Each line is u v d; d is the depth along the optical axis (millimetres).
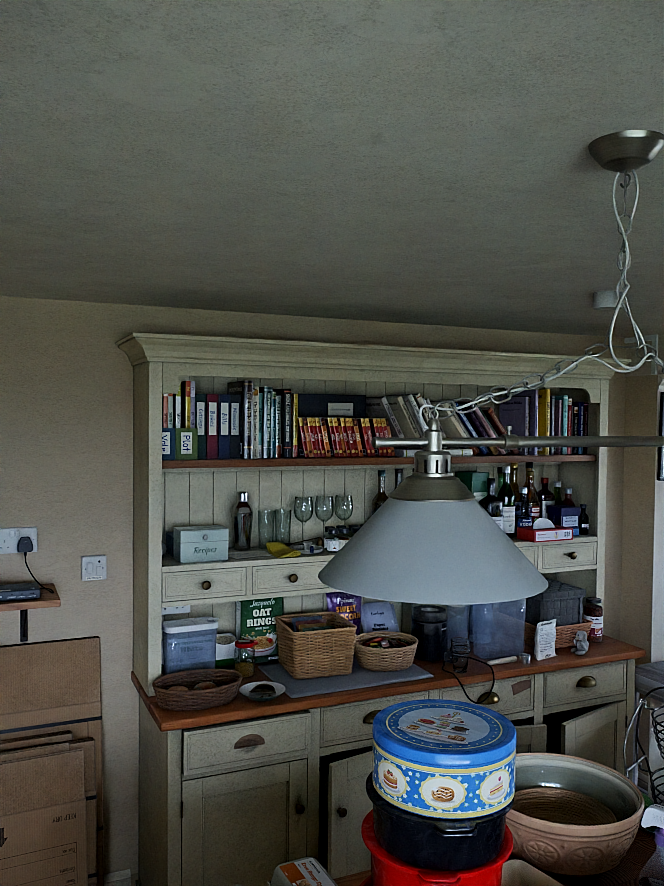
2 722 2658
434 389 3379
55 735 2680
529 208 1502
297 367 2809
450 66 901
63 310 2760
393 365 2953
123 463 2863
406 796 1293
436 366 3029
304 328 3138
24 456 2724
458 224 1631
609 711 3154
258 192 1413
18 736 2675
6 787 2518
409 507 977
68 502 2789
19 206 1524
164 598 2640
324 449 2952
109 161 1249
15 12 790
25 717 2688
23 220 1634
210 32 827
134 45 857
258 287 2448
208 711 2503
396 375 2976
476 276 2222
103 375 2824
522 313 2985
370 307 2864
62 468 2777
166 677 2622
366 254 1939
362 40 841
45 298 2723
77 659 2770
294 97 992
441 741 1320
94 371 2810
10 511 2711
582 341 3725
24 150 1201
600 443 1133
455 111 1032
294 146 1172
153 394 2601
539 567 3287
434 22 801
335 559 1015
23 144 1175
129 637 2894
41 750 2593
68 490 2787
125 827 2911
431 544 933
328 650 2806
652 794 1737
